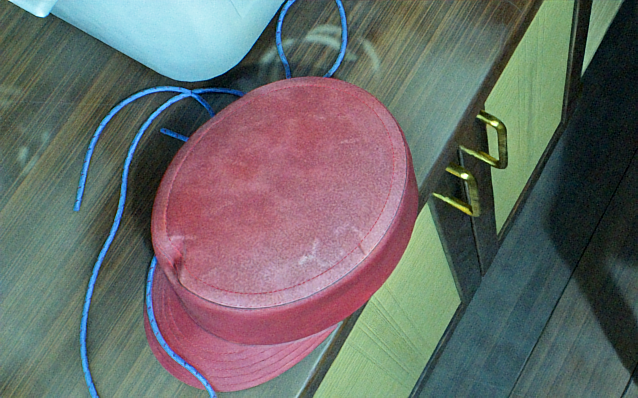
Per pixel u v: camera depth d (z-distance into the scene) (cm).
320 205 59.9
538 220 158.6
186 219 58.8
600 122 164.2
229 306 57.3
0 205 69.1
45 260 67.9
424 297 109.8
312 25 73.9
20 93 71.9
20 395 64.9
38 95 71.9
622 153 162.4
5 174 69.9
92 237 68.4
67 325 66.4
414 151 70.7
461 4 74.6
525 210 159.1
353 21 74.0
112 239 68.4
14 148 70.5
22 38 73.4
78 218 68.9
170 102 71.4
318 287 58.3
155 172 70.0
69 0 64.6
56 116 71.4
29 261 67.8
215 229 58.5
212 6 64.3
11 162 70.2
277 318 58.9
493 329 152.8
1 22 73.8
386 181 61.3
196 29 64.7
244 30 69.8
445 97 72.1
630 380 150.6
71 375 65.3
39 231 68.5
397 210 61.1
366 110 63.2
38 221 68.8
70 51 73.1
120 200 68.9
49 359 65.6
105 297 67.0
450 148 71.6
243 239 58.4
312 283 58.2
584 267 156.1
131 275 67.6
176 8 61.5
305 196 60.0
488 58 73.1
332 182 60.6
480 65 72.9
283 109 62.5
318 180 60.6
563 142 163.0
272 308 57.6
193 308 59.7
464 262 120.7
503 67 75.6
